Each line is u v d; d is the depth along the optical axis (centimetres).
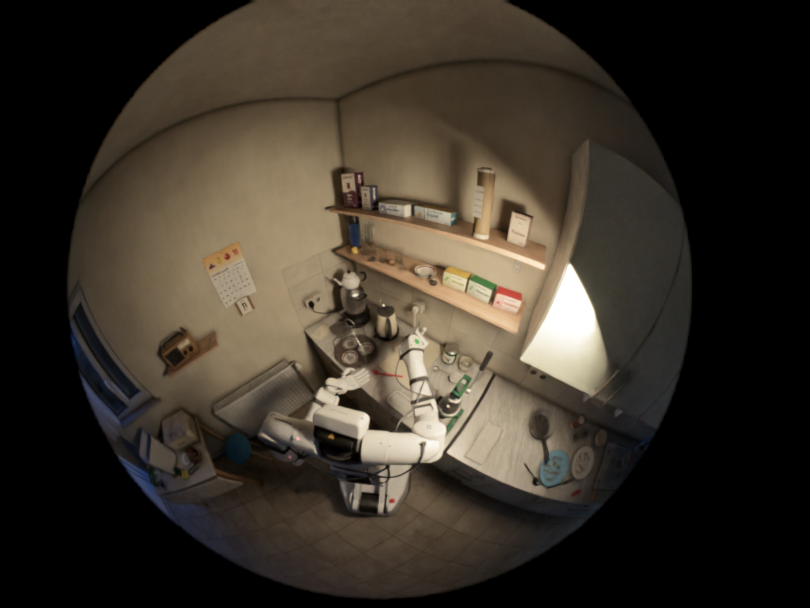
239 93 41.4
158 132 23.8
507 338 89.9
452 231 69.0
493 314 71.7
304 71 43.8
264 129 71.7
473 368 110.9
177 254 63.8
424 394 67.2
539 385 81.2
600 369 29.1
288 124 79.6
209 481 43.8
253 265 102.5
